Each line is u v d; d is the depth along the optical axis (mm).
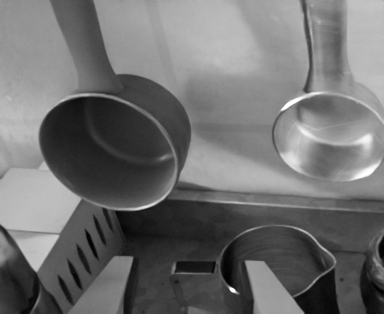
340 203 601
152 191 530
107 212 650
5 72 613
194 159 627
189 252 665
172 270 514
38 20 561
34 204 602
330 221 609
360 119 471
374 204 593
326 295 489
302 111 480
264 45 520
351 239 619
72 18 436
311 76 425
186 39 535
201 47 537
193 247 670
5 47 592
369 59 504
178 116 499
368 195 601
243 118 577
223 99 568
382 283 470
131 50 557
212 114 583
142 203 521
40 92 619
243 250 533
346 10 393
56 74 598
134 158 567
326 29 395
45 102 626
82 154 552
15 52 593
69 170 536
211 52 537
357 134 479
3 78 619
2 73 615
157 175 547
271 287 191
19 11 560
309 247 522
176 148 478
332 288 493
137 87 489
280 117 448
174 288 523
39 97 624
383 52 497
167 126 479
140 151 562
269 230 525
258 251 542
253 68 537
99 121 556
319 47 406
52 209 593
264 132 581
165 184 524
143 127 547
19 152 687
